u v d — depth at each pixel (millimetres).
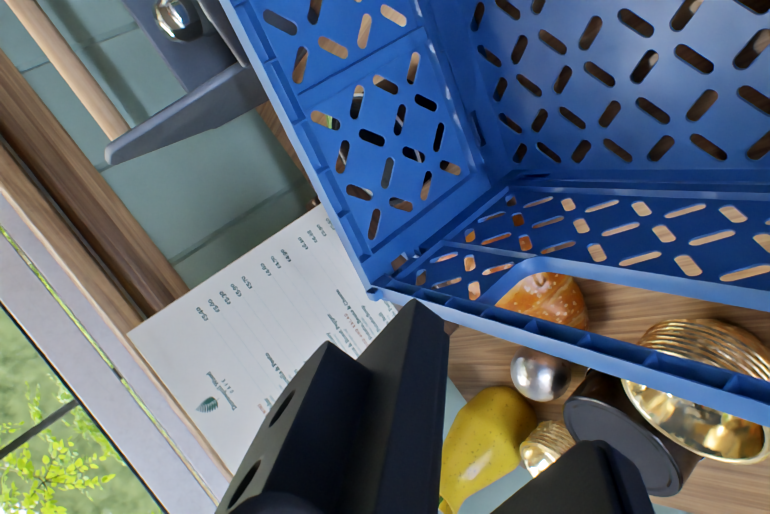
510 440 469
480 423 474
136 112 569
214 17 369
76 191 530
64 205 525
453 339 534
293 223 462
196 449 574
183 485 572
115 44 576
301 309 451
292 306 449
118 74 570
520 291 340
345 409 64
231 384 419
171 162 572
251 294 437
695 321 279
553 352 196
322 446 57
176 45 479
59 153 531
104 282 478
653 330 295
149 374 480
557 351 194
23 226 557
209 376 414
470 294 358
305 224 467
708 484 382
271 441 61
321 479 54
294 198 616
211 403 411
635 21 242
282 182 614
